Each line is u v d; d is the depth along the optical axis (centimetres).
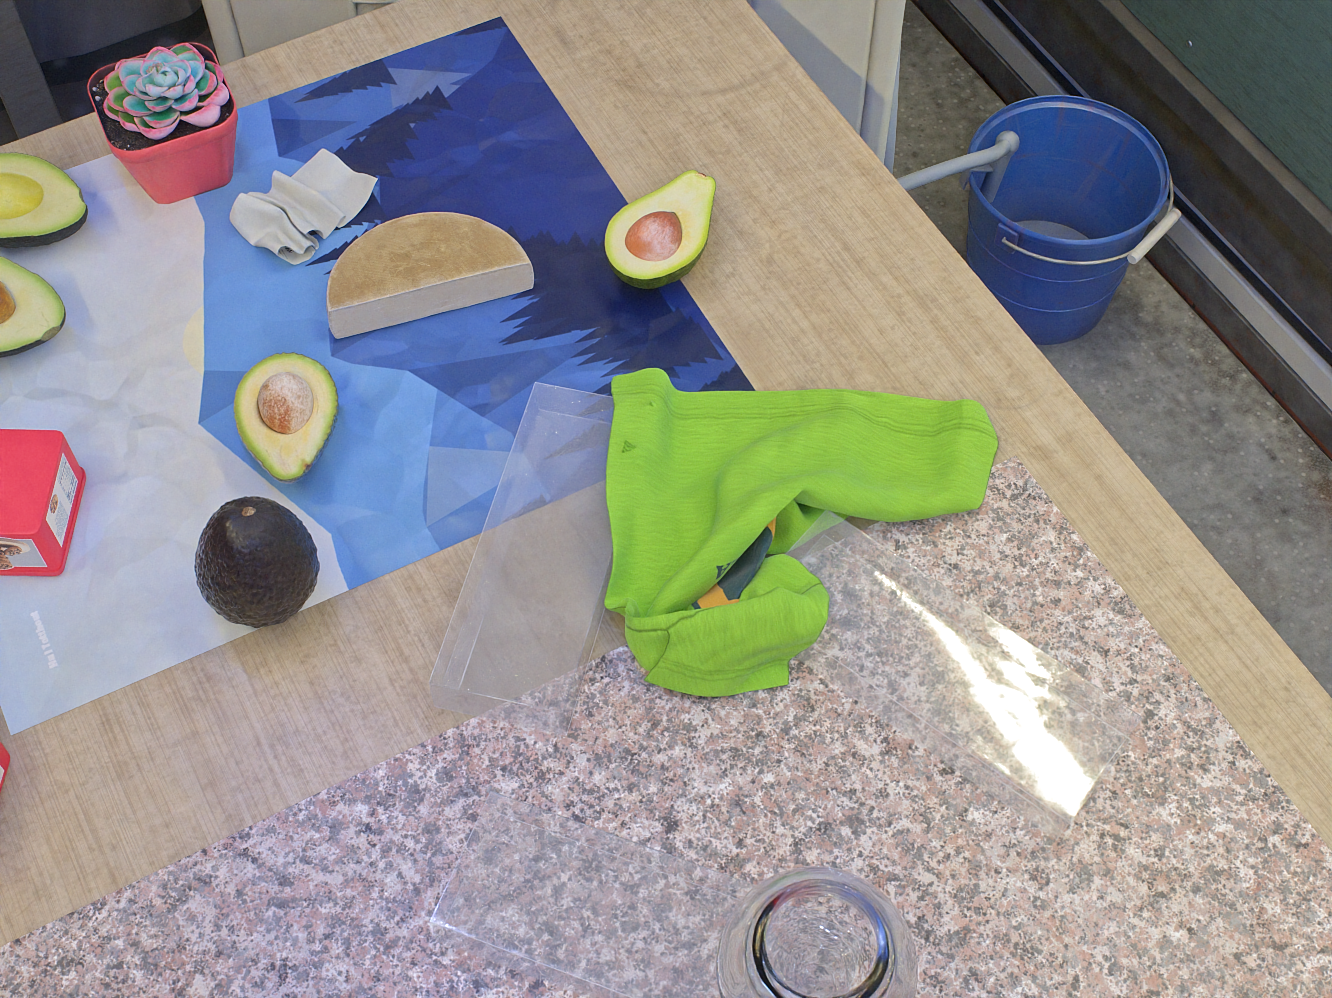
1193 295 215.7
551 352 118.3
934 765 102.0
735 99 131.0
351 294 117.2
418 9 136.4
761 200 125.6
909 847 99.3
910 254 122.8
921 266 122.3
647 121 129.8
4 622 107.4
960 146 231.0
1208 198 210.4
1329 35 179.2
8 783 101.7
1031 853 99.1
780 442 111.0
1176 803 100.6
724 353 118.2
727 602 104.2
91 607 107.9
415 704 104.3
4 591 108.5
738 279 121.7
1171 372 211.0
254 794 101.3
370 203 125.6
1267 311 204.5
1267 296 204.2
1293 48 184.8
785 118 129.9
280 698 104.6
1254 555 197.2
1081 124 208.0
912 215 124.8
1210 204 210.5
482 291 119.7
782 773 101.7
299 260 122.6
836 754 102.4
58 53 241.2
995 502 111.7
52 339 119.1
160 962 95.9
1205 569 109.0
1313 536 198.5
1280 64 187.6
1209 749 102.4
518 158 127.9
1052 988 94.9
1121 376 210.7
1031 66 227.0
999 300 208.8
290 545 101.7
